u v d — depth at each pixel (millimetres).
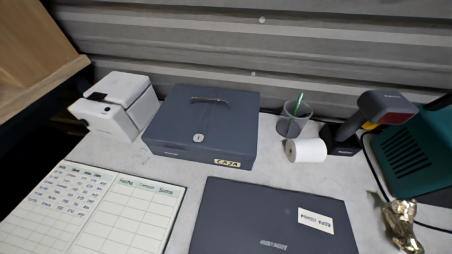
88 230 338
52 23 452
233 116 444
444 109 344
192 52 480
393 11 324
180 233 343
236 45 438
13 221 349
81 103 424
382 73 419
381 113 306
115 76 496
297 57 429
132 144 492
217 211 347
